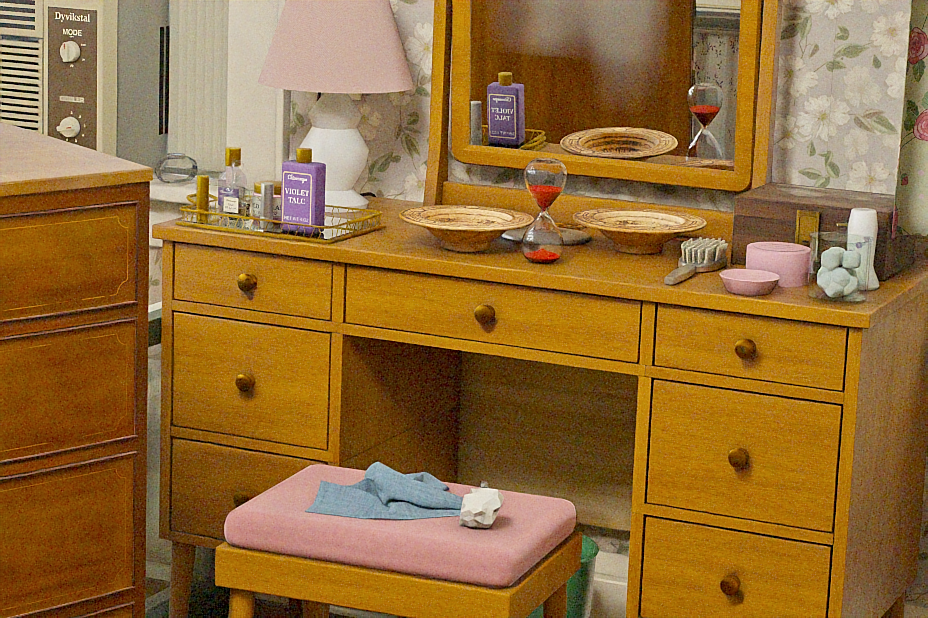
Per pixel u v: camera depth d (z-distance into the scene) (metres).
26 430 2.824
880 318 3.187
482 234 3.435
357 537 3.076
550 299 3.342
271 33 3.974
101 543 2.935
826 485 3.216
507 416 3.886
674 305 3.265
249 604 3.167
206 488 3.643
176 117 4.185
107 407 2.905
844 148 3.610
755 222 3.423
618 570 3.873
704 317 3.248
